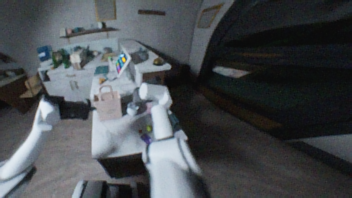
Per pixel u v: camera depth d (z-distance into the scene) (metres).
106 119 0.755
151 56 0.962
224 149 1.024
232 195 0.828
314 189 0.947
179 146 0.212
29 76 1.859
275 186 0.909
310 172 1.016
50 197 0.837
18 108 1.584
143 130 0.644
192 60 2.019
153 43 1.876
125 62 0.771
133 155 0.523
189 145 1.040
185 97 1.821
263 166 0.979
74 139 1.252
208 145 1.038
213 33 1.417
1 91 1.407
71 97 1.610
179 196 0.149
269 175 0.946
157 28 1.733
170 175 0.172
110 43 1.782
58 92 1.532
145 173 0.866
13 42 1.487
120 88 0.885
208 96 1.644
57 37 1.589
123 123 0.719
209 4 1.442
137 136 0.607
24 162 0.286
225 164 0.939
